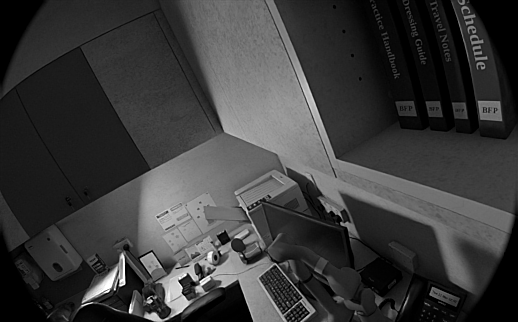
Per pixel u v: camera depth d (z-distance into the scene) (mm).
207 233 1752
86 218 1475
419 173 201
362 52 288
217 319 1910
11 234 1035
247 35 355
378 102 309
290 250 689
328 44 272
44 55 966
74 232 1464
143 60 1111
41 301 1441
